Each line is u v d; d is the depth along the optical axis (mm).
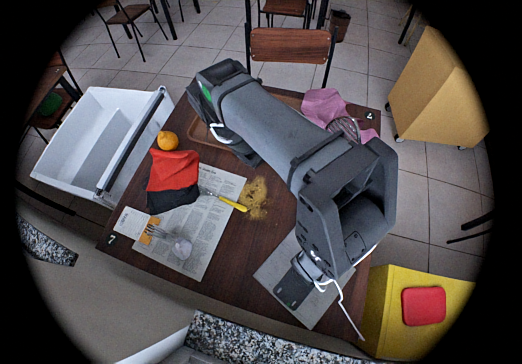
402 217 1355
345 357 375
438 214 1348
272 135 195
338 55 2084
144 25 2563
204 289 549
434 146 1582
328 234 153
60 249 483
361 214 195
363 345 583
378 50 2125
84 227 1409
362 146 168
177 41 2312
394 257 1252
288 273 541
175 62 2133
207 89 277
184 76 2023
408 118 1386
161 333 319
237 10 2575
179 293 716
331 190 151
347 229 190
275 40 971
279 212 630
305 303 518
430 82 1136
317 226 158
